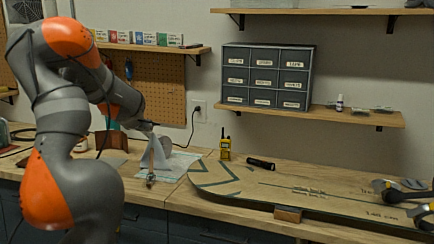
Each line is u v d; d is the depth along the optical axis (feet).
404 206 4.330
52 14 6.553
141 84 6.434
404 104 5.205
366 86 5.297
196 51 5.404
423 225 3.876
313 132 5.737
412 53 4.998
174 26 6.005
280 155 6.029
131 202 4.883
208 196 4.806
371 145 5.508
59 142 3.050
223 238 4.491
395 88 5.183
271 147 6.041
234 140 6.230
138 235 5.112
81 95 3.285
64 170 2.982
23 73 3.249
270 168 5.498
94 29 6.170
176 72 6.142
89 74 3.649
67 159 3.064
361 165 5.641
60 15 6.669
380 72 5.187
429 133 5.209
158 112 6.483
